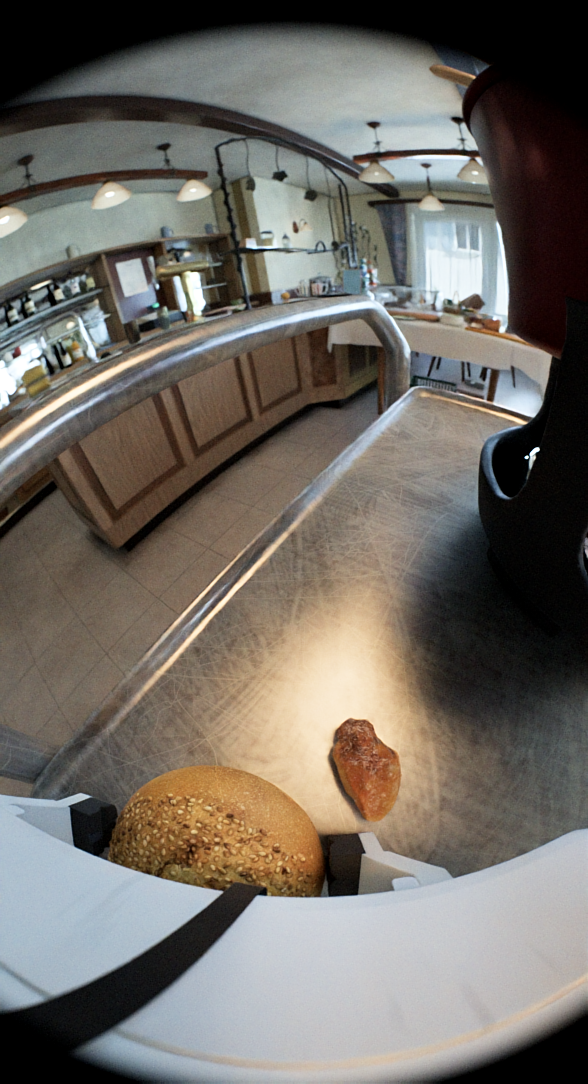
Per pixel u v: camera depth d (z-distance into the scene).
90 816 0.061
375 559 0.155
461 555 0.149
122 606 1.258
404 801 0.083
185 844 0.057
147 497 1.402
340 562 0.157
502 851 0.060
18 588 1.456
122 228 1.567
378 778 0.081
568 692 0.091
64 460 0.981
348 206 1.404
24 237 0.923
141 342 1.094
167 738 0.108
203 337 0.122
